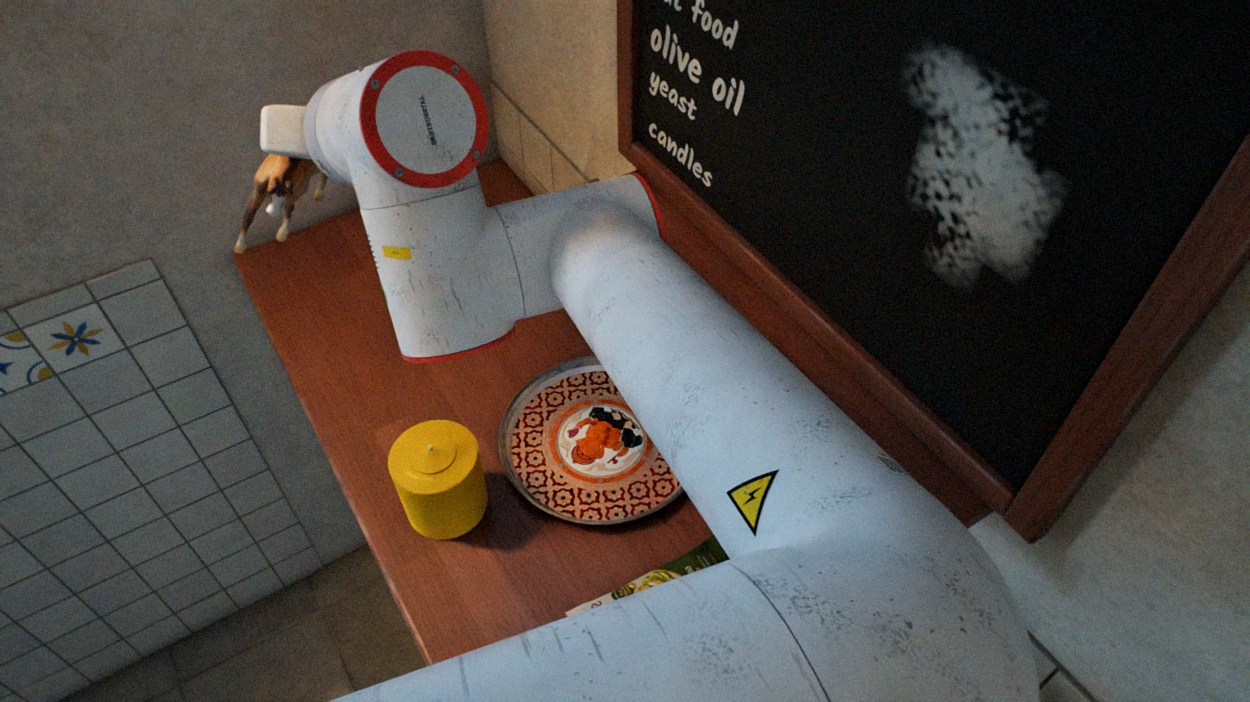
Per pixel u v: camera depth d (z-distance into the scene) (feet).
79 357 4.163
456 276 1.773
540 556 3.153
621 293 1.512
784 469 1.049
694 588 0.826
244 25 3.607
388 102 1.623
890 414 2.512
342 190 4.379
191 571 5.592
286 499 5.650
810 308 2.659
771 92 2.432
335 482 5.829
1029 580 2.394
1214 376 1.672
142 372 4.416
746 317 2.772
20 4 3.142
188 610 5.829
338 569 6.344
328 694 5.744
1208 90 1.430
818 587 0.787
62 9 3.222
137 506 4.980
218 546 5.577
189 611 5.841
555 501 3.302
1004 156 1.833
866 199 2.271
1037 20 1.643
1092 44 1.569
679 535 3.208
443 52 4.184
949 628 0.776
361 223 4.391
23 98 3.342
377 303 4.013
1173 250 1.597
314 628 6.046
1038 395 2.031
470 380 3.704
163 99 3.624
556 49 3.624
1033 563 2.351
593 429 3.526
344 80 1.787
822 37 2.165
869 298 2.430
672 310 1.401
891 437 2.458
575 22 3.375
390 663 5.881
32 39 3.232
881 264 2.326
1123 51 1.526
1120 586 2.109
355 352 3.812
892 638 0.748
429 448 2.976
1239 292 1.563
